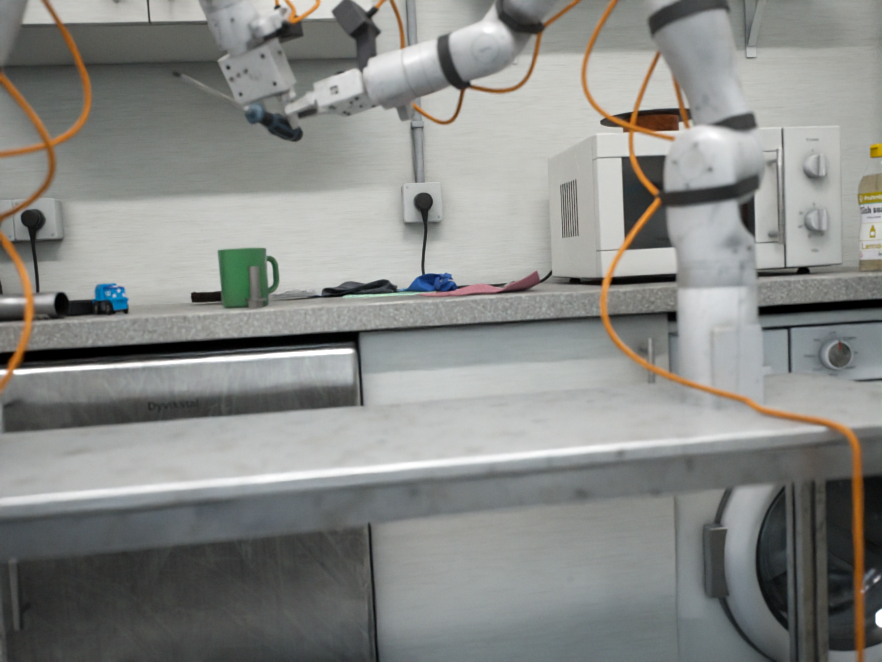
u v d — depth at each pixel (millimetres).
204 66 1852
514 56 1191
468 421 1018
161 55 1778
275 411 1302
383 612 1384
